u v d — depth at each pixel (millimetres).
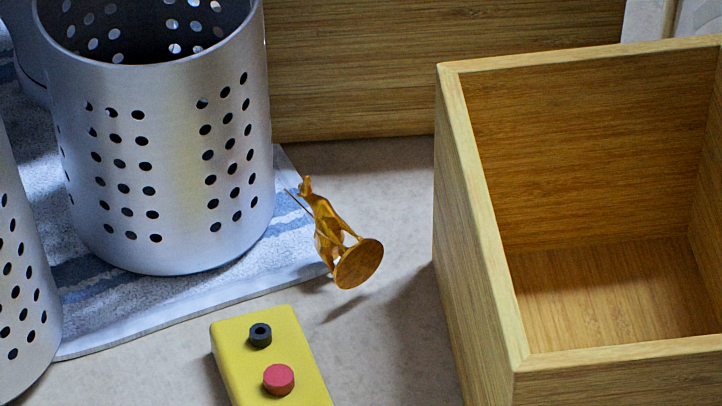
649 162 802
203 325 826
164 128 764
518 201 812
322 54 856
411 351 809
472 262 712
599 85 764
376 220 865
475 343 729
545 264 833
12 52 956
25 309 828
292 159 896
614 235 835
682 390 660
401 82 871
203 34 845
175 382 804
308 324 823
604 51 755
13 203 736
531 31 852
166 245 818
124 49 851
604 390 655
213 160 787
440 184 783
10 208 734
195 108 761
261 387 774
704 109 781
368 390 795
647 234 837
